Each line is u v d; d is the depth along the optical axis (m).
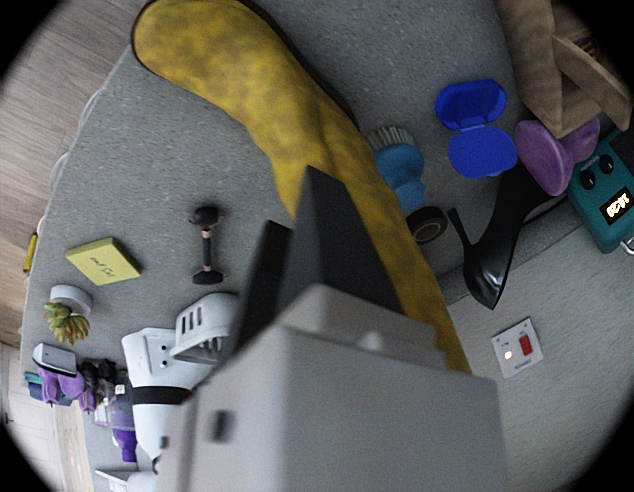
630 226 0.276
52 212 0.258
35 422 2.356
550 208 0.495
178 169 0.271
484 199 0.422
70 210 0.266
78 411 2.115
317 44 0.202
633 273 0.359
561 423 0.377
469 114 0.281
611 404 0.316
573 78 0.142
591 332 0.398
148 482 0.419
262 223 0.366
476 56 0.222
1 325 2.103
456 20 0.190
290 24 0.184
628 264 0.371
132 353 0.536
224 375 0.056
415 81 0.243
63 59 0.722
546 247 0.493
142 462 1.160
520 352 0.477
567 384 0.399
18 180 1.041
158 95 0.204
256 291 0.137
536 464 0.373
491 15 0.183
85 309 0.401
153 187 0.280
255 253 0.154
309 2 0.171
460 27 0.196
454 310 0.600
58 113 0.895
